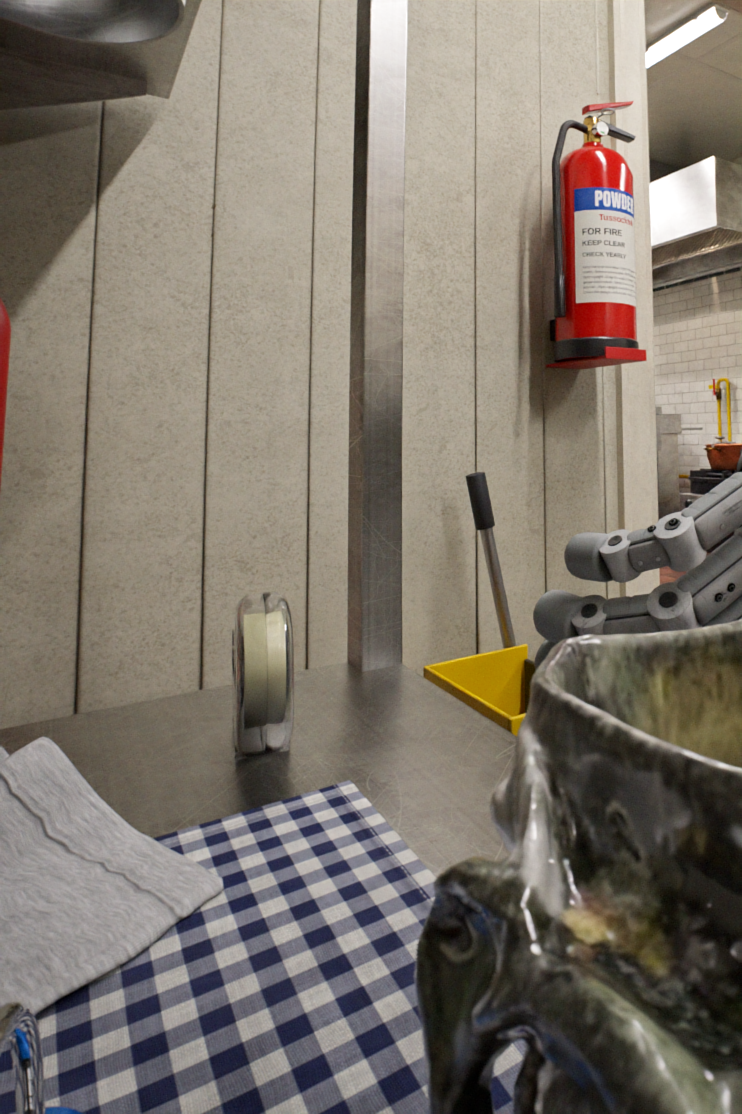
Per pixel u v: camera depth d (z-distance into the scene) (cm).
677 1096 6.1
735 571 27.8
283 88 107.8
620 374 141.1
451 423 120.3
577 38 143.6
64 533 87.4
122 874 24.3
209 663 95.7
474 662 108.2
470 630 119.2
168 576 93.7
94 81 86.9
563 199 124.7
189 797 30.7
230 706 41.2
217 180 101.3
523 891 8.2
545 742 10.3
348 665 48.7
